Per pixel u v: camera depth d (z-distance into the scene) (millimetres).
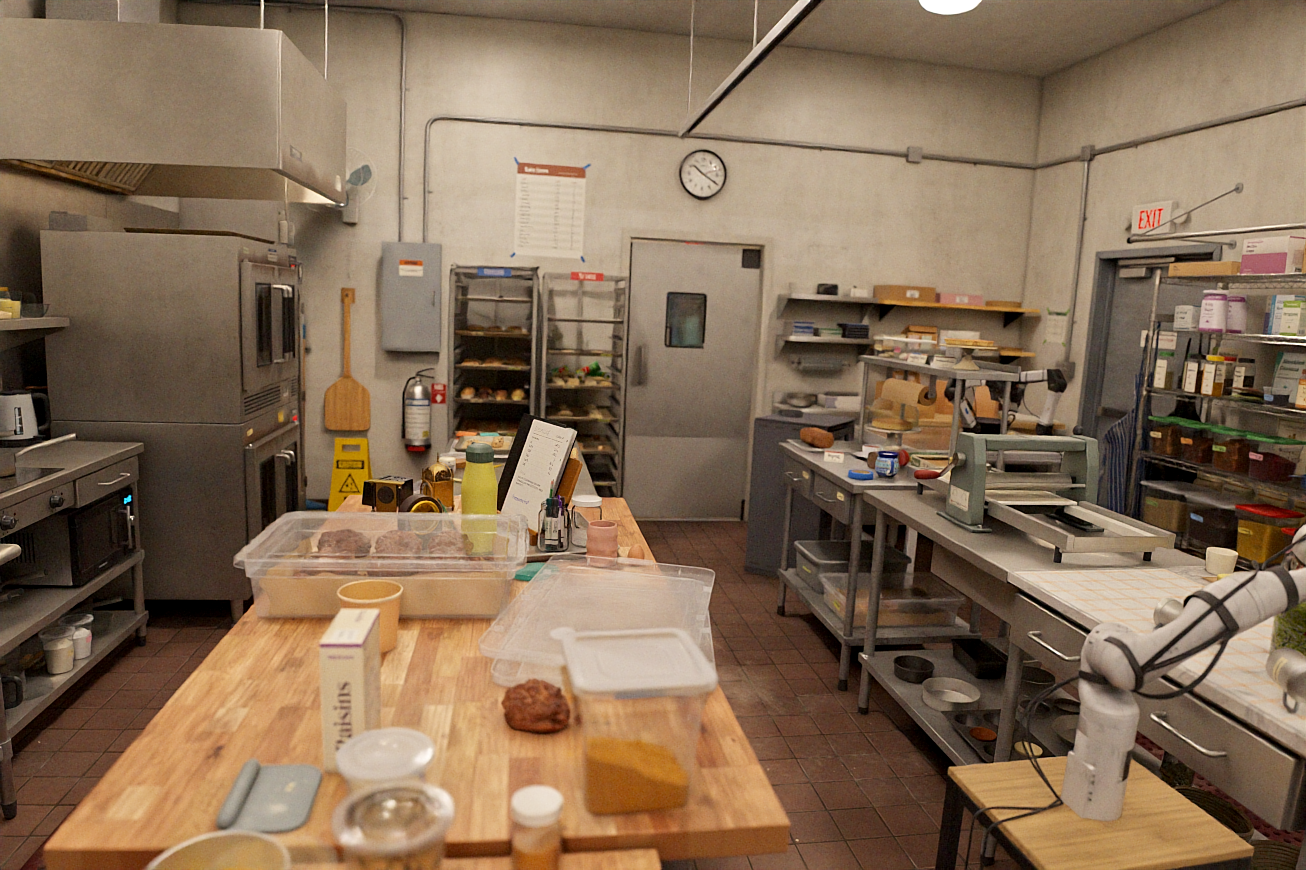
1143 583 2151
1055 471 5861
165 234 3448
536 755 1192
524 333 5056
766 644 3955
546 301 5082
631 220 5738
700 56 5630
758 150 5795
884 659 3213
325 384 5595
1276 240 3567
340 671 1093
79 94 3161
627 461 6074
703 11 5110
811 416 5101
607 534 2051
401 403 5695
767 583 4850
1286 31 3970
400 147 5398
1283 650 1445
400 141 5393
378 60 5316
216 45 3215
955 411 3340
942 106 5948
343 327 5554
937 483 2973
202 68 3220
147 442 3571
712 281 5960
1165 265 4904
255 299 3638
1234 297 3930
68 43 3124
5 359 3463
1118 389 5378
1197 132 4575
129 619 3455
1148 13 4618
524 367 5099
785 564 4302
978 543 2490
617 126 5599
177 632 3723
